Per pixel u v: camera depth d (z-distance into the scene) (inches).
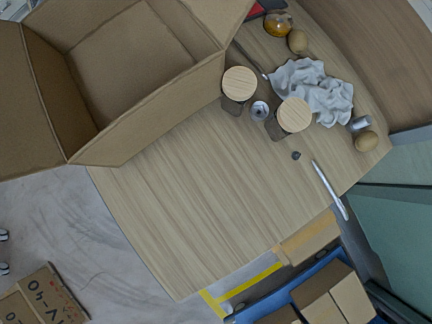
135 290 46.06
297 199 16.04
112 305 45.75
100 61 16.61
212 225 15.96
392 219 25.49
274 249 38.88
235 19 8.47
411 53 10.19
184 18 11.42
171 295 15.63
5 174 6.68
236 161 16.22
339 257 39.79
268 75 16.11
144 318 45.56
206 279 15.71
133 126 11.49
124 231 15.95
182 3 10.23
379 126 16.34
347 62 16.68
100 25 16.70
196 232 15.93
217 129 16.36
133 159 16.26
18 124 8.17
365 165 16.15
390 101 14.63
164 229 15.95
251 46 16.75
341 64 16.66
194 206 16.05
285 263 38.71
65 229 46.94
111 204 16.07
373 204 29.03
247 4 7.58
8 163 7.00
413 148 15.09
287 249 34.25
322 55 16.71
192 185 16.13
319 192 16.05
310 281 38.20
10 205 47.28
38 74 10.62
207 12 9.37
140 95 16.39
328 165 16.17
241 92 12.11
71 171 47.78
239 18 8.29
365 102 16.46
